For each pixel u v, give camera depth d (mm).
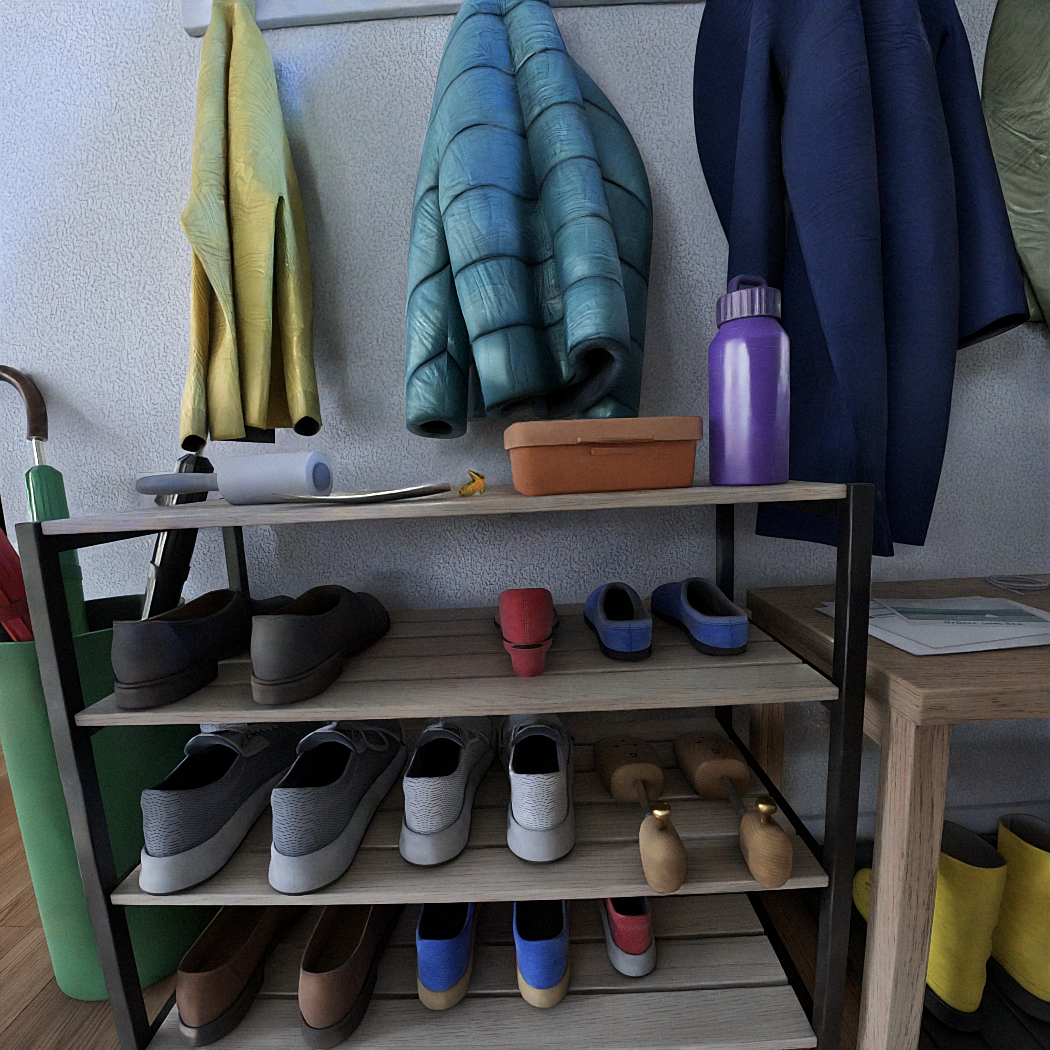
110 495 769
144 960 626
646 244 629
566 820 520
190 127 701
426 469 759
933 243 536
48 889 592
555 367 604
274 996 566
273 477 502
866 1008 492
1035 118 658
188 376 610
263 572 782
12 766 577
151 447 759
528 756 661
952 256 544
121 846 605
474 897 476
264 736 630
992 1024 536
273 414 691
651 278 721
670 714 803
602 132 619
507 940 625
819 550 767
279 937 622
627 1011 533
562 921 622
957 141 562
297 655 462
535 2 568
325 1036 500
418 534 771
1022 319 546
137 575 785
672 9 675
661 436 449
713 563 772
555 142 551
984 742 804
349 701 466
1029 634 503
